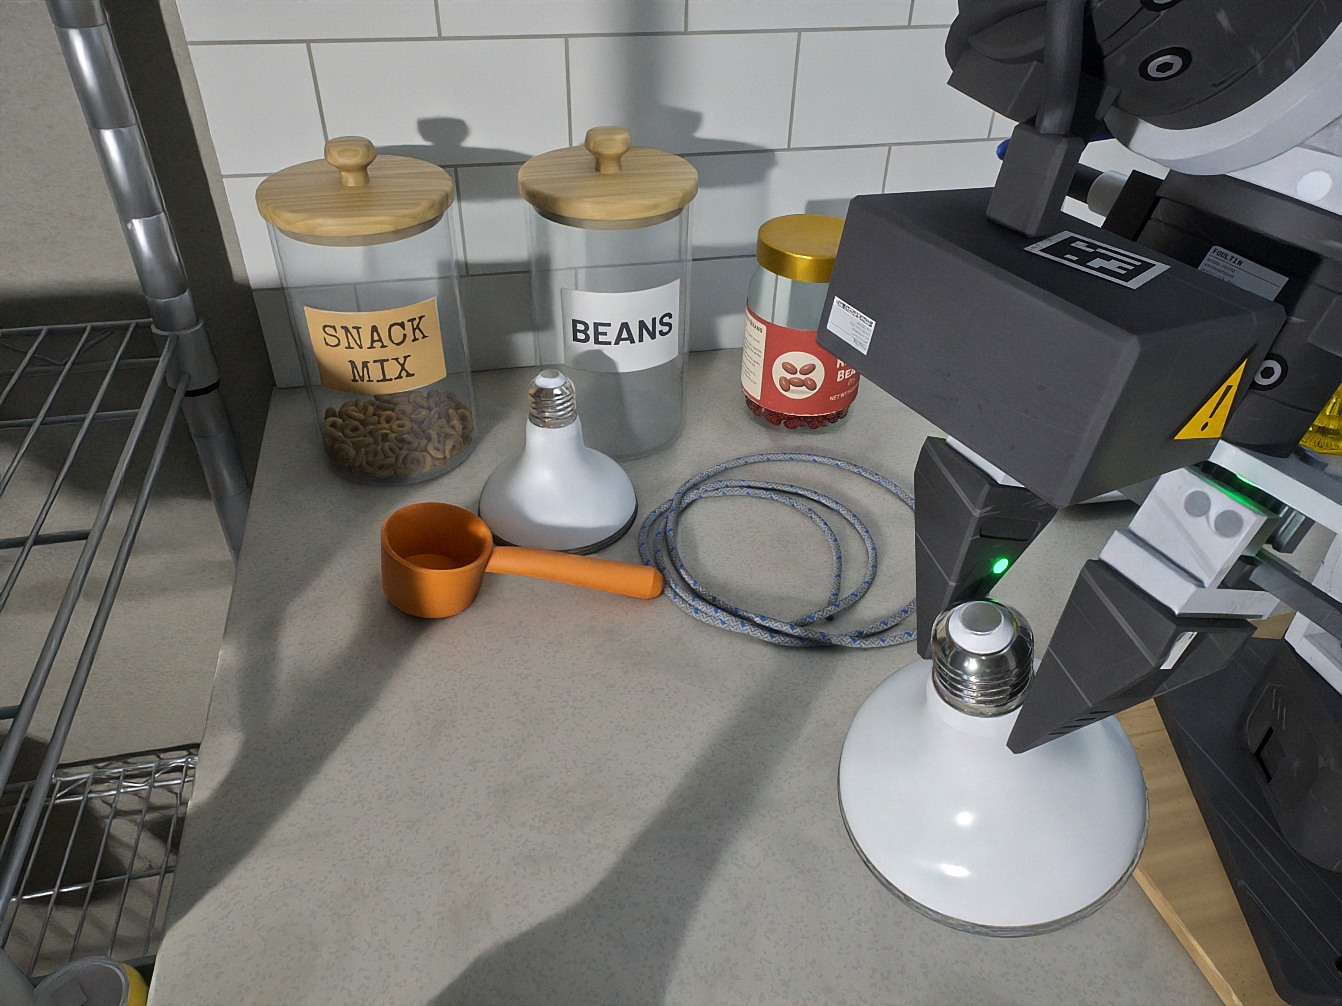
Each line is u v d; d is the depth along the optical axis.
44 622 0.764
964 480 0.257
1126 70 0.174
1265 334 0.166
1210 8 0.161
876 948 0.365
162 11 0.544
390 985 0.350
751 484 0.595
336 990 0.348
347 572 0.528
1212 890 0.378
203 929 0.365
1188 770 0.419
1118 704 0.235
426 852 0.393
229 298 0.646
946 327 0.172
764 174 0.669
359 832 0.399
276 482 0.593
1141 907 0.381
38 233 0.597
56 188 0.585
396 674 0.469
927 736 0.284
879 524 0.573
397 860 0.389
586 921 0.370
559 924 0.369
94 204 0.594
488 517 0.549
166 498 0.723
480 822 0.404
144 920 1.004
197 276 0.633
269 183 0.523
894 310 0.181
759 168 0.665
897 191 0.699
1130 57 0.170
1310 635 0.386
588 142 0.538
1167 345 0.148
